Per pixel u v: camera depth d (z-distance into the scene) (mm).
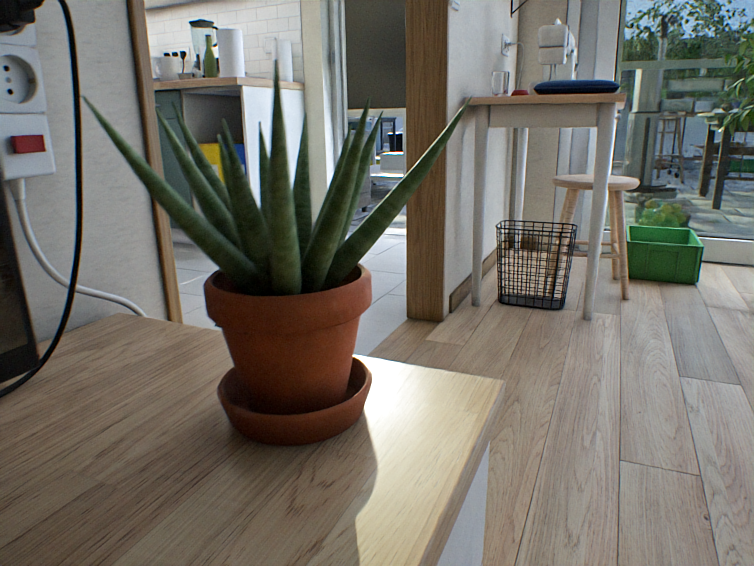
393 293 2142
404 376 421
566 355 1547
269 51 3132
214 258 306
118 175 577
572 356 1539
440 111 1627
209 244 300
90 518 269
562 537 863
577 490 975
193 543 253
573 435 1149
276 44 2942
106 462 315
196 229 294
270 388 328
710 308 1908
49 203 507
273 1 3047
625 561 810
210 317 322
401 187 330
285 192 238
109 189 569
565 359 1522
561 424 1193
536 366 1481
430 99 1629
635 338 1657
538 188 2738
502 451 1099
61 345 489
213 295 312
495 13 2109
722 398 1285
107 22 542
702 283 2205
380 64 4330
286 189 238
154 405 381
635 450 1090
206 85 2653
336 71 3126
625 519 898
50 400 389
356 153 263
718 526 873
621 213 1976
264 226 294
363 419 361
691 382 1369
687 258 2168
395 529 261
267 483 296
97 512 273
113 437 342
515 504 943
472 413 366
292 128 3068
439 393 394
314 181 3269
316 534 258
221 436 342
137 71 580
